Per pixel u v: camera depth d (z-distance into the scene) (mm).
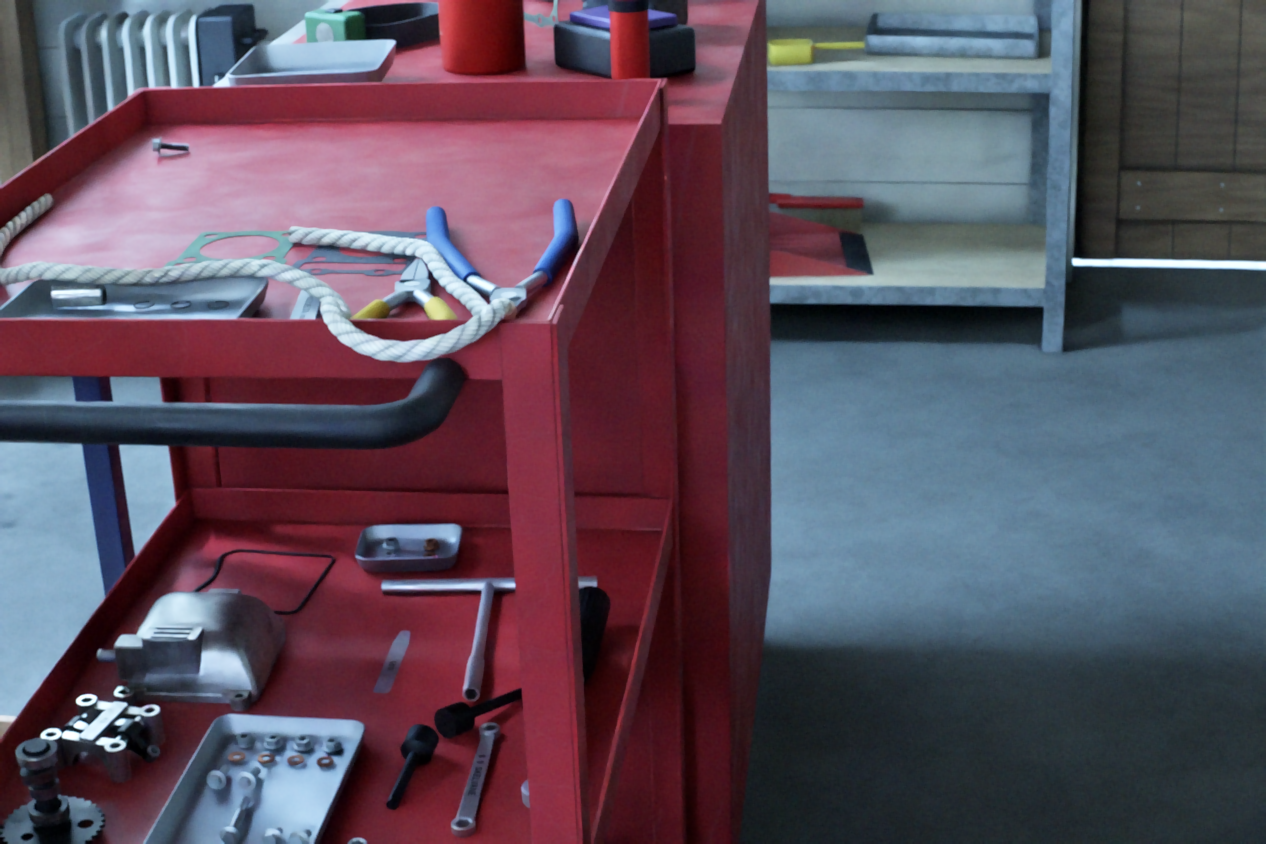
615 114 1556
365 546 1658
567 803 1132
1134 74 3729
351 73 1650
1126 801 2137
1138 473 2955
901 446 3080
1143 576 2640
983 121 3696
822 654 2478
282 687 1454
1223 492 2880
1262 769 2180
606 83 1548
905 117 3710
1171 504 2849
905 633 2521
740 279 1815
